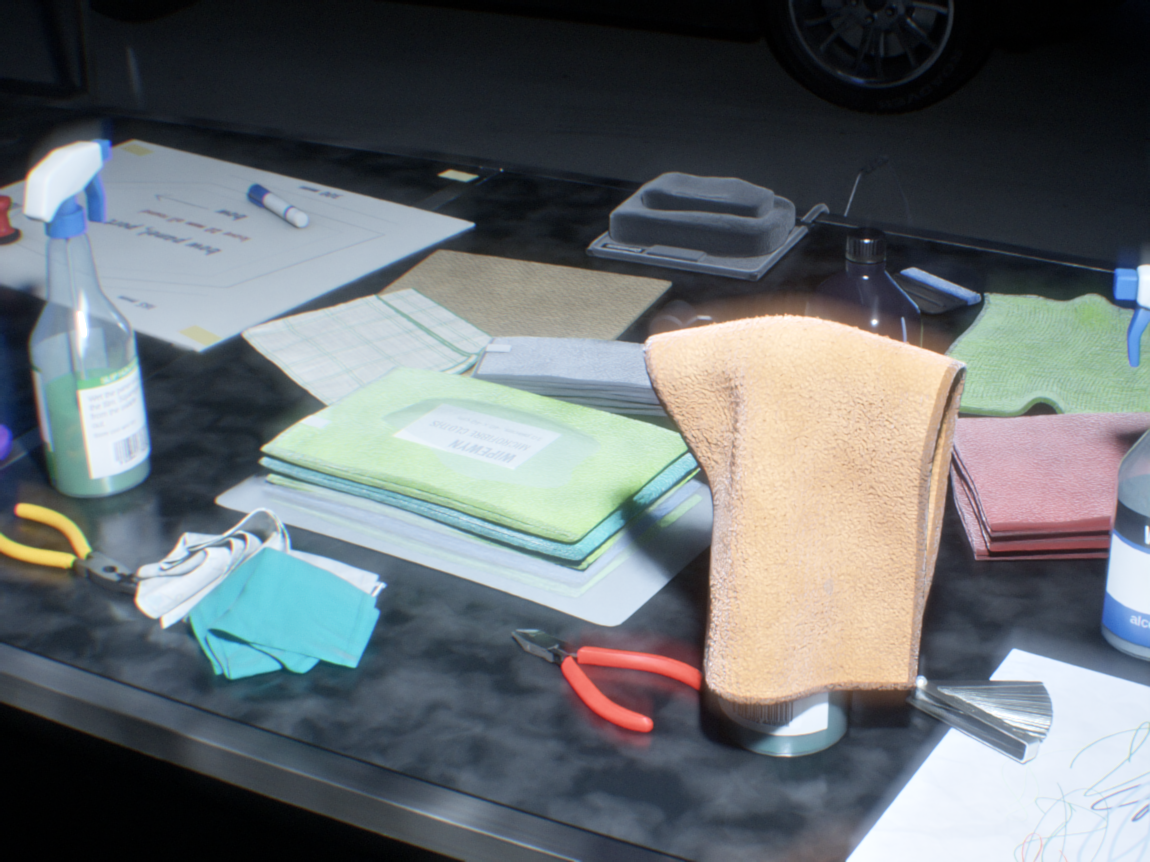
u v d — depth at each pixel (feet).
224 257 6.682
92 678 4.334
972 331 6.247
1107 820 4.016
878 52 17.296
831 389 3.811
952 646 4.605
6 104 8.418
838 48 17.529
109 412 5.011
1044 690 4.437
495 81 18.213
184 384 5.762
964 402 5.770
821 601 4.009
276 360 5.874
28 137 7.966
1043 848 3.927
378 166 7.623
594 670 4.460
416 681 4.389
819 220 7.182
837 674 4.095
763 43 19.673
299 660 4.383
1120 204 15.580
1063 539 4.937
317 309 6.303
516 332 6.134
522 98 17.717
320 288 6.440
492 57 18.985
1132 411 5.768
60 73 18.502
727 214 6.772
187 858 5.868
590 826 3.945
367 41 19.511
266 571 4.471
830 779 4.121
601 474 4.919
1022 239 14.756
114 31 19.975
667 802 4.028
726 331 3.889
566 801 4.016
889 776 4.137
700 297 6.475
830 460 3.899
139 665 4.392
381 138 16.578
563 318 6.245
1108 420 5.426
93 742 6.833
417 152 7.788
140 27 20.111
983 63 19.270
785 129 17.043
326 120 17.039
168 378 5.798
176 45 19.408
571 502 4.800
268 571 4.472
